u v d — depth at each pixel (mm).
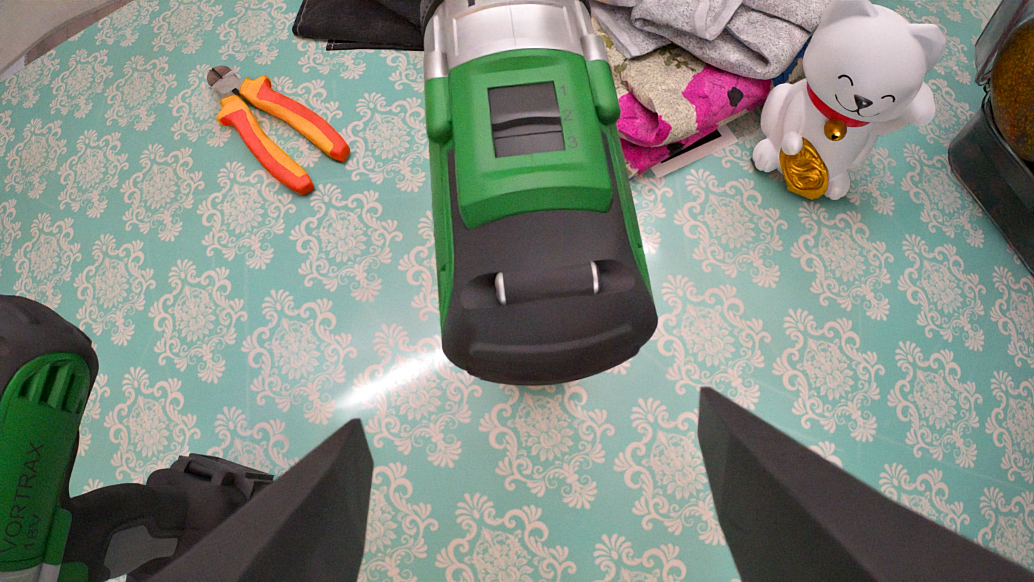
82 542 182
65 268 384
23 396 139
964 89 414
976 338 345
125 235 391
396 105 417
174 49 450
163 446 340
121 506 206
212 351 360
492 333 133
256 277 376
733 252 371
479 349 135
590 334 134
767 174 389
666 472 328
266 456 337
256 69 435
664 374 347
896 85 269
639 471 329
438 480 331
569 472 330
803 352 348
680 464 329
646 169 383
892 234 372
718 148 397
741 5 367
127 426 344
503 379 146
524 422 340
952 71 421
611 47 389
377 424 342
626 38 381
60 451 151
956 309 353
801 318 355
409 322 362
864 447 327
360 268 375
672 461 330
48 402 146
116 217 396
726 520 82
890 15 264
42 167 417
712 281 365
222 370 355
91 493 202
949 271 362
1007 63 291
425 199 390
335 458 81
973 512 308
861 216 377
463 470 332
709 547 313
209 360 358
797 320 355
